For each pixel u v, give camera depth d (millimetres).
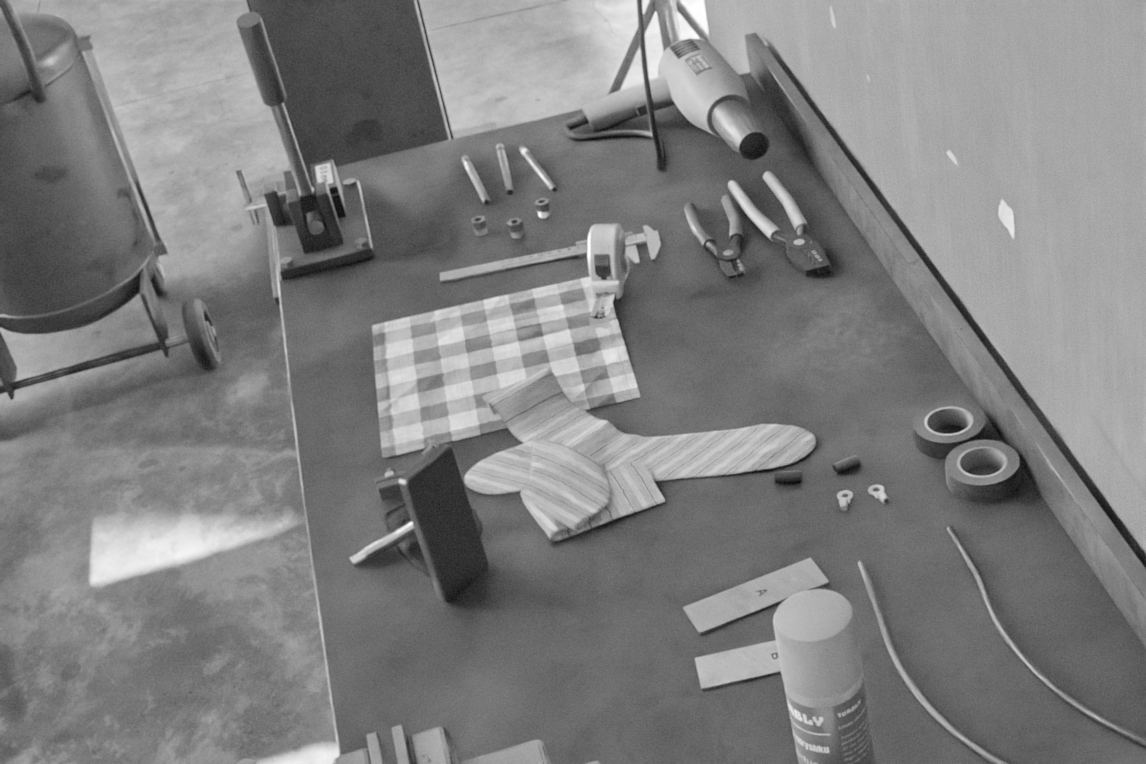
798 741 1119
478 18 4373
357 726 1263
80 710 2495
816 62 1846
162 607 2666
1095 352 1287
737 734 1245
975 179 1438
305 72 3166
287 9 3078
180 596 2684
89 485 2919
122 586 2709
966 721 1247
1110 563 1317
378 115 3279
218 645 2594
